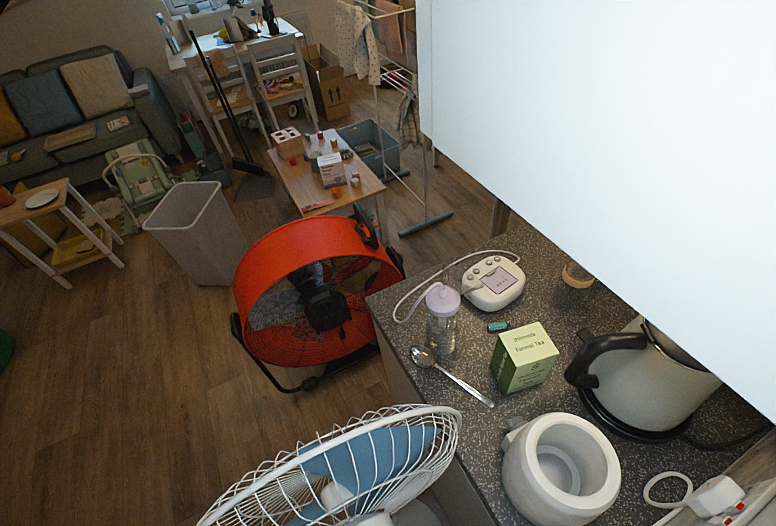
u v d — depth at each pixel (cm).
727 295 10.9
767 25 7.6
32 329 203.7
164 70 325.9
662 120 10.5
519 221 225.3
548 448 55.2
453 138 21.1
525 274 83.6
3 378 183.5
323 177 189.5
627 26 10.3
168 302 207.7
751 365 11.1
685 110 9.9
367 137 296.5
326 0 349.1
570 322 74.3
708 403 61.4
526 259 86.5
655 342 47.2
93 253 219.5
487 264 80.2
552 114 14.0
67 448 156.5
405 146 214.2
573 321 74.3
